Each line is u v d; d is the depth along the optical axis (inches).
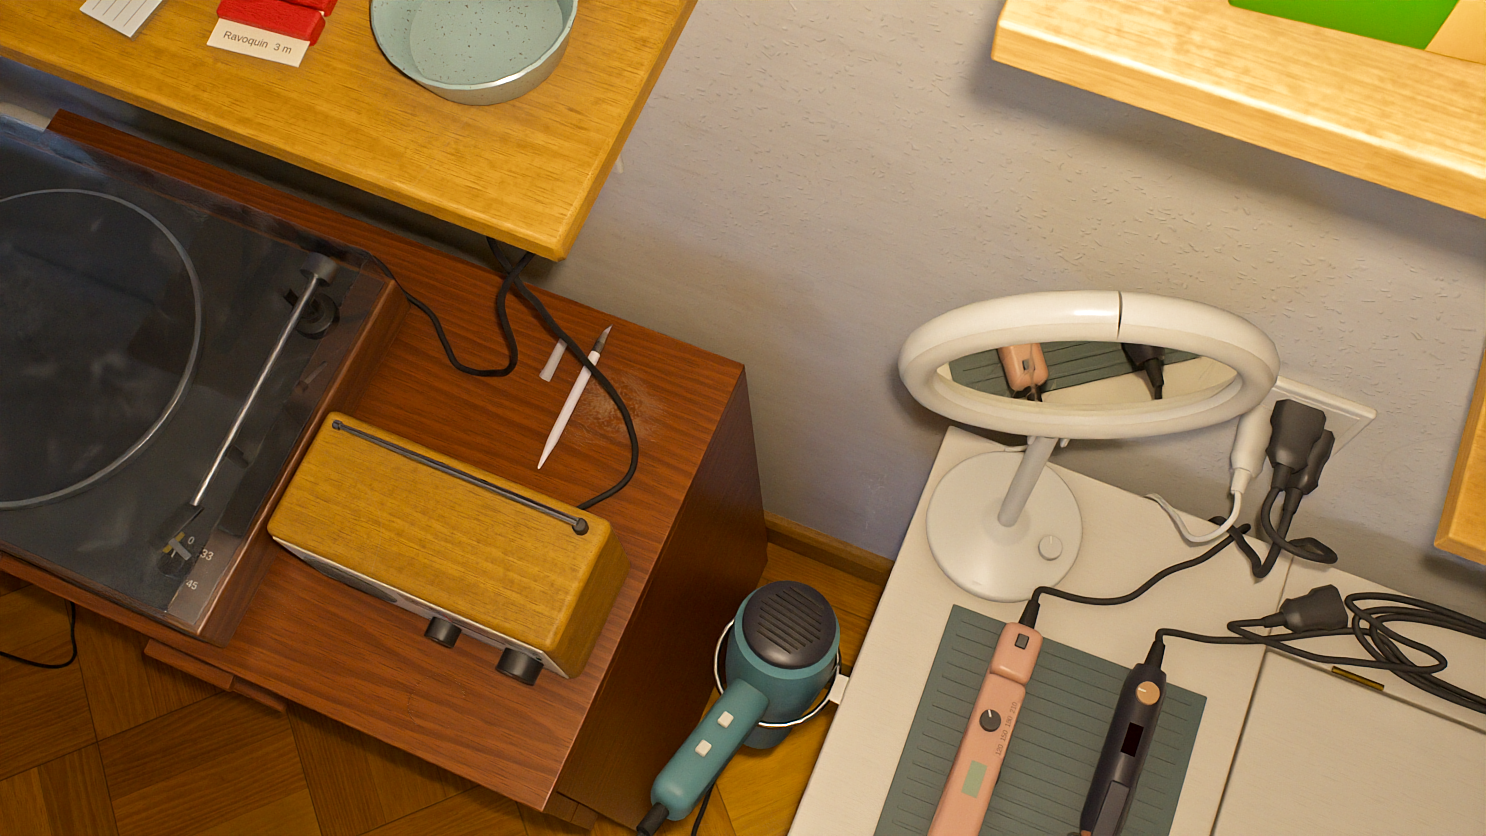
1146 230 33.81
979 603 44.62
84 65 30.24
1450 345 32.98
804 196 39.40
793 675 43.20
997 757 40.97
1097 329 27.76
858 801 42.66
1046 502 45.01
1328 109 15.48
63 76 30.89
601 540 41.56
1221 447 43.27
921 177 35.84
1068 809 42.18
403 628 46.41
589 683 45.48
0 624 76.43
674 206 43.52
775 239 42.72
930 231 38.26
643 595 46.90
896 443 55.18
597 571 42.08
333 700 45.68
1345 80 15.60
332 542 41.82
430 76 29.44
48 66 30.69
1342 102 15.51
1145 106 16.38
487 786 44.49
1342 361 35.65
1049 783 42.47
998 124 32.28
